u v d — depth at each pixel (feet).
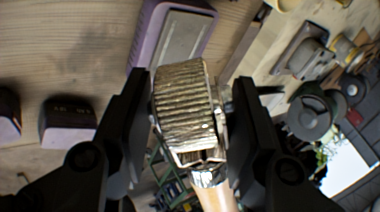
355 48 1.854
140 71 0.262
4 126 0.803
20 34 0.750
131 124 0.198
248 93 0.244
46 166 6.295
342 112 2.675
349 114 30.107
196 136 0.218
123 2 0.940
